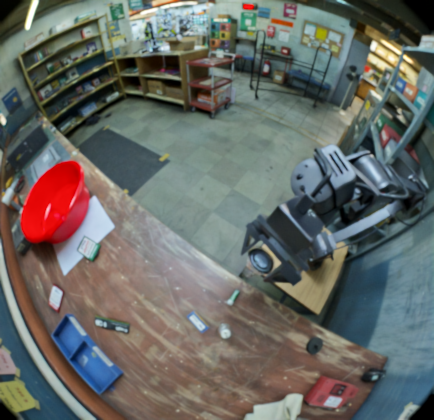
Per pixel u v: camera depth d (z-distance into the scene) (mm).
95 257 527
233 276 515
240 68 3608
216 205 1516
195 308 465
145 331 421
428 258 357
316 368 342
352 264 1128
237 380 348
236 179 1661
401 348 245
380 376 208
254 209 1501
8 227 529
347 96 2563
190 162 1768
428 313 211
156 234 579
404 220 674
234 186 1619
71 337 365
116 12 1331
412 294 372
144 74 2140
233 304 472
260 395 313
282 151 1893
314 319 1030
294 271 215
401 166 502
